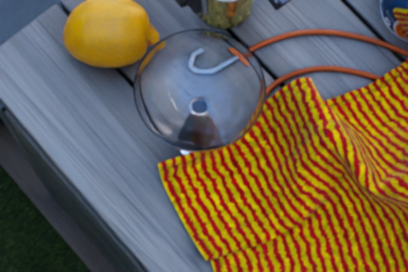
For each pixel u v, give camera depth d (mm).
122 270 1357
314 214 995
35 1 1359
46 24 1067
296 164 970
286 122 1000
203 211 1003
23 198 1584
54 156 1024
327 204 993
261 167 1006
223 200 1006
